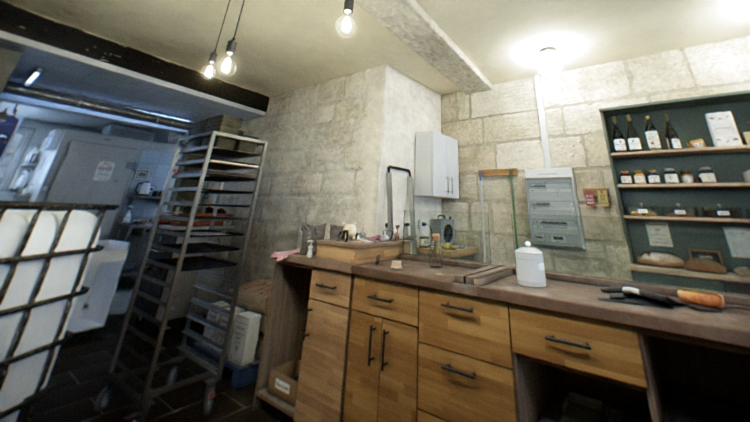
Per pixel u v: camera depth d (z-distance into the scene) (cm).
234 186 440.3
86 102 386.4
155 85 349.8
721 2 230.9
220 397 228.3
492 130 373.2
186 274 355.4
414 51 303.4
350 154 333.5
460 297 160.7
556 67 291.8
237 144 264.8
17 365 155.6
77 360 273.5
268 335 231.1
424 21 254.9
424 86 400.9
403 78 366.8
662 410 127.8
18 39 263.7
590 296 144.2
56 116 570.1
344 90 373.4
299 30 287.4
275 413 210.5
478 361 147.3
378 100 335.2
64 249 175.5
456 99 415.3
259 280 326.2
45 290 166.8
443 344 158.2
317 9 256.2
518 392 136.9
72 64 303.1
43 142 596.8
